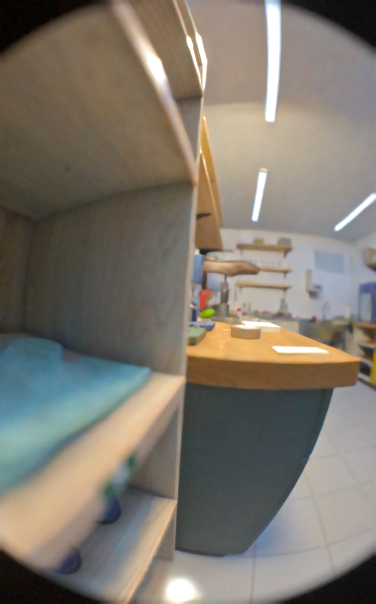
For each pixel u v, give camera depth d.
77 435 0.077
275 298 3.008
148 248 0.223
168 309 0.213
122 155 0.158
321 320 2.769
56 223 0.275
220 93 0.715
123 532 0.110
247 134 1.088
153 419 0.116
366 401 1.229
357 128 0.587
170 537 0.194
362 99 0.321
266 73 0.472
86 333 0.241
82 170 0.172
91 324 0.240
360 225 1.968
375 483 0.304
